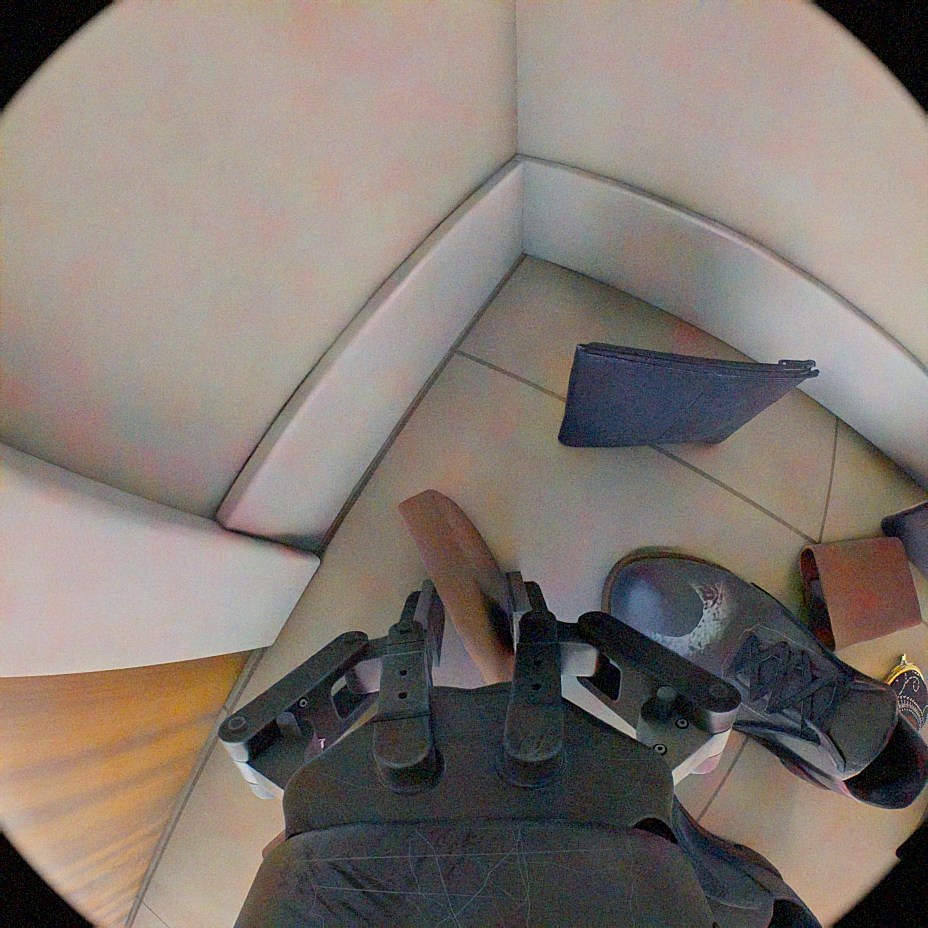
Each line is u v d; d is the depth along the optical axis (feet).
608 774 0.185
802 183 0.391
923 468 0.576
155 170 0.195
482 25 0.352
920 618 0.442
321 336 0.520
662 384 0.488
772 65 0.251
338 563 0.733
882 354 0.494
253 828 0.550
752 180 0.455
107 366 0.253
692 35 0.283
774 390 0.471
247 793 0.581
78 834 0.258
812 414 0.728
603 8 0.308
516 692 0.258
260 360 0.438
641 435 0.653
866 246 0.386
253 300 0.379
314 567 0.710
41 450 0.215
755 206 0.496
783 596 0.615
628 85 0.428
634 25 0.315
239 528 0.492
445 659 0.658
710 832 0.470
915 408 0.501
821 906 0.291
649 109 0.452
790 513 0.666
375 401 0.682
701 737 0.210
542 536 0.714
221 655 0.564
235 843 0.534
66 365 0.213
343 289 0.507
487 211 0.663
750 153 0.413
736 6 0.198
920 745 0.263
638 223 0.671
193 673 0.500
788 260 0.539
